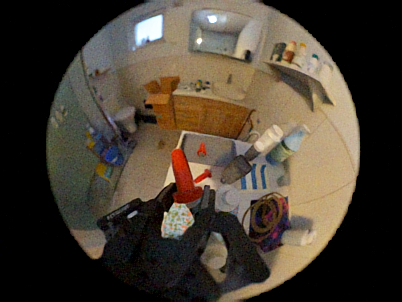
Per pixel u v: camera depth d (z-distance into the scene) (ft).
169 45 2.129
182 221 0.722
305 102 0.803
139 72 3.110
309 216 0.417
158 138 4.723
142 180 3.316
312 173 0.661
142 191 3.048
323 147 0.510
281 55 0.755
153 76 3.440
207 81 3.436
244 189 0.977
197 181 0.945
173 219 0.720
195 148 1.252
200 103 3.410
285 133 1.405
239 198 0.393
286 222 0.658
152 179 3.431
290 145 0.824
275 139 0.903
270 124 1.977
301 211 0.612
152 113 5.434
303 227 0.405
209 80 3.588
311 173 0.681
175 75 3.467
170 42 2.001
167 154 4.228
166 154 4.221
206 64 2.936
